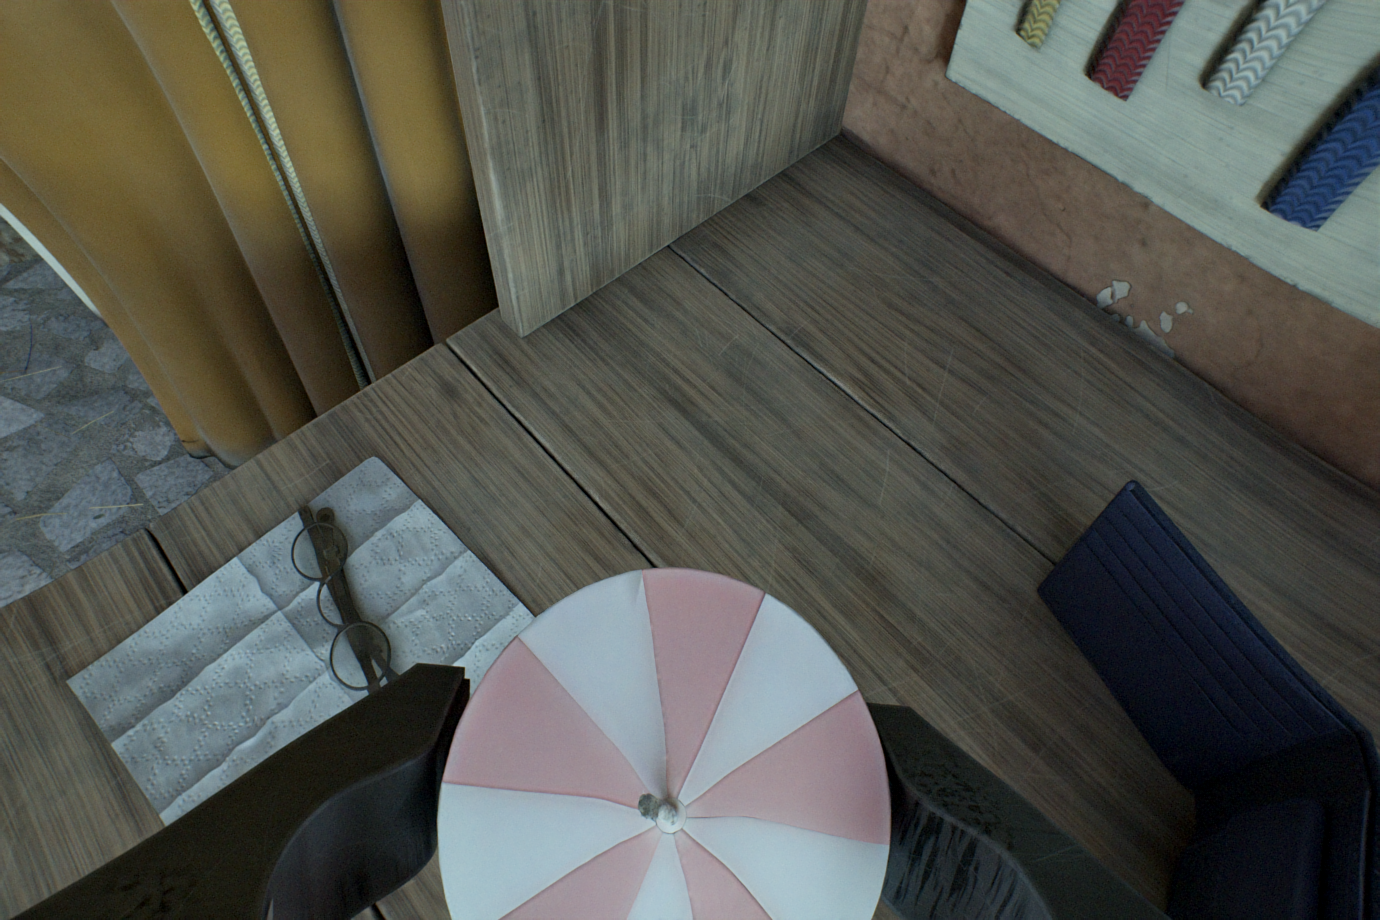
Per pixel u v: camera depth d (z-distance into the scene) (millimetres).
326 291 647
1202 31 379
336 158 535
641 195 466
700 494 414
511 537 395
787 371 463
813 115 549
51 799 321
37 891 306
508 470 416
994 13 448
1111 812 338
